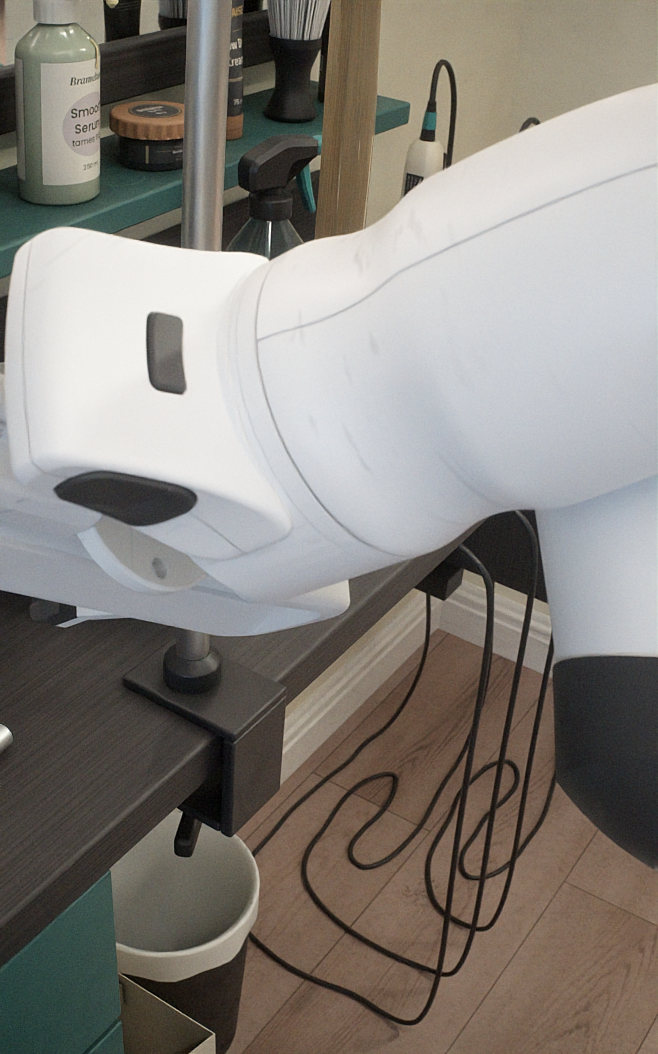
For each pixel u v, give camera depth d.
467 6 1.436
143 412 0.286
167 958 1.200
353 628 0.764
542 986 1.511
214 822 0.694
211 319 0.307
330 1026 1.442
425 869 1.664
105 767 0.630
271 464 0.298
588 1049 1.433
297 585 0.333
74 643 0.710
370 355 0.280
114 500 0.295
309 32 1.014
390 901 1.613
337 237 0.315
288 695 0.718
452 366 0.266
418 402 0.275
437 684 1.992
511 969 1.531
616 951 1.563
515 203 0.257
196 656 0.666
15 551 0.364
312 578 0.328
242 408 0.298
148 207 0.883
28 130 0.815
